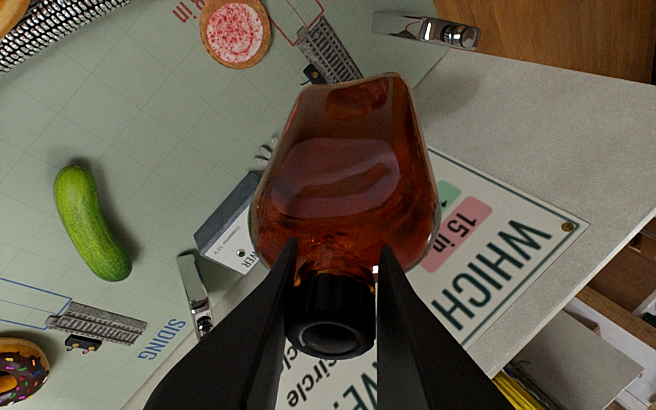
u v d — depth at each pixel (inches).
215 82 15.02
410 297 4.26
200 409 2.82
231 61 14.39
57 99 12.76
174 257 18.40
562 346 50.42
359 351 4.84
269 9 14.58
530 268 12.28
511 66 17.03
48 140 13.25
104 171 14.71
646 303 89.47
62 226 15.02
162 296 19.28
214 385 3.02
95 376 19.86
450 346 3.62
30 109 12.54
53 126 13.11
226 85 15.29
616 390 45.09
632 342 92.44
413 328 3.80
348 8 16.13
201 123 15.60
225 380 3.07
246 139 16.99
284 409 15.35
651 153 11.83
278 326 4.21
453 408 3.01
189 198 17.14
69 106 13.03
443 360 3.46
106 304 17.90
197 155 16.25
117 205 15.67
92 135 13.85
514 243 12.99
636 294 91.55
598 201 12.08
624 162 12.18
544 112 14.85
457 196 15.32
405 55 18.89
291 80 16.57
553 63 77.19
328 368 15.04
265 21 14.29
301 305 4.59
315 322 4.48
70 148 13.72
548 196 13.13
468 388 3.20
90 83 12.98
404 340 3.82
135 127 14.43
